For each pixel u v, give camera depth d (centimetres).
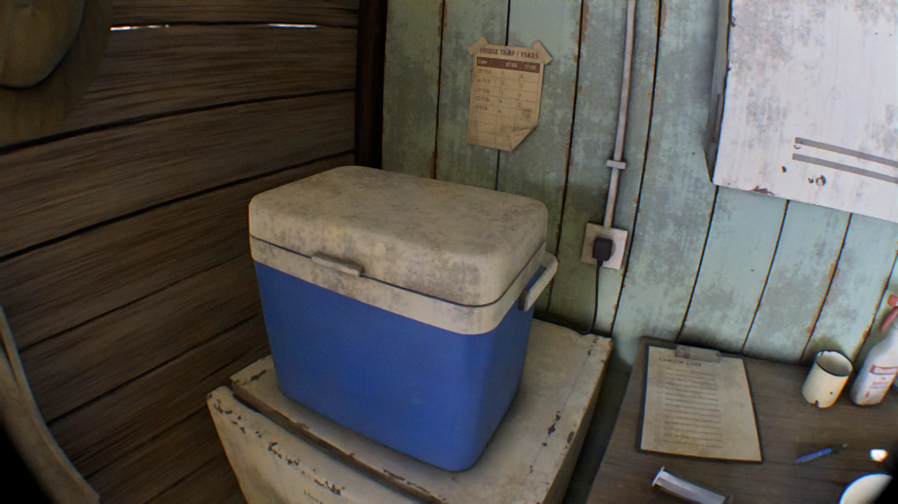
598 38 81.3
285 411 63.5
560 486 74.0
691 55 74.0
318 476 52.5
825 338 69.5
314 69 98.0
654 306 87.0
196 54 70.1
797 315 72.3
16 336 42.4
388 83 104.6
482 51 92.4
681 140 78.3
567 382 76.2
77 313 53.9
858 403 56.4
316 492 53.6
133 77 59.6
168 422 71.5
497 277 47.5
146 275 67.2
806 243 69.6
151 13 59.6
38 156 46.0
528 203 64.2
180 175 71.9
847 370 58.7
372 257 50.5
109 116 56.9
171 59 65.6
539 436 63.1
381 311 51.9
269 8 82.5
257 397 65.6
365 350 54.9
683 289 83.5
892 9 34.2
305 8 91.2
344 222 53.2
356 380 57.5
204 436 80.3
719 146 50.0
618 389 94.4
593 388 74.4
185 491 73.8
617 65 80.8
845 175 42.3
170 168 69.7
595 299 88.3
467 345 48.4
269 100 90.0
